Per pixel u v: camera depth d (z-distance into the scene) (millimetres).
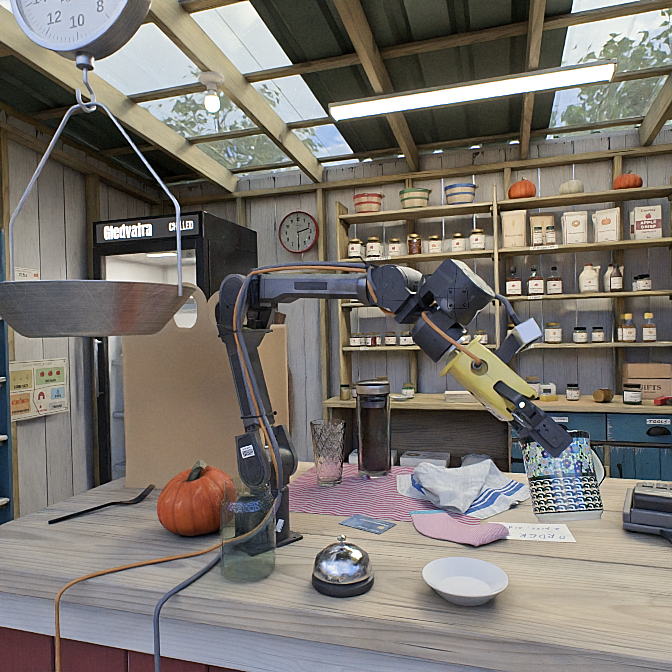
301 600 680
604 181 3112
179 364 1173
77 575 767
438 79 2593
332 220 3609
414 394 3295
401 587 708
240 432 1146
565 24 2149
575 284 3169
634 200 3068
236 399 1146
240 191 3809
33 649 874
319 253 3559
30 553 850
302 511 1013
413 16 2129
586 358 3158
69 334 782
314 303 3658
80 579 748
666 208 3021
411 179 3372
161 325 880
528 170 3234
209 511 878
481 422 3249
